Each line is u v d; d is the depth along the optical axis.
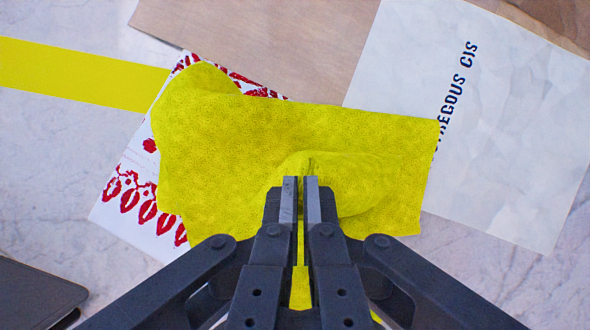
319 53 0.216
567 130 0.237
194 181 0.199
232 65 0.216
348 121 0.204
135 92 0.231
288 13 0.214
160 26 0.221
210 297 0.121
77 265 0.236
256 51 0.215
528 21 0.230
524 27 0.229
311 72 0.216
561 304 0.244
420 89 0.216
